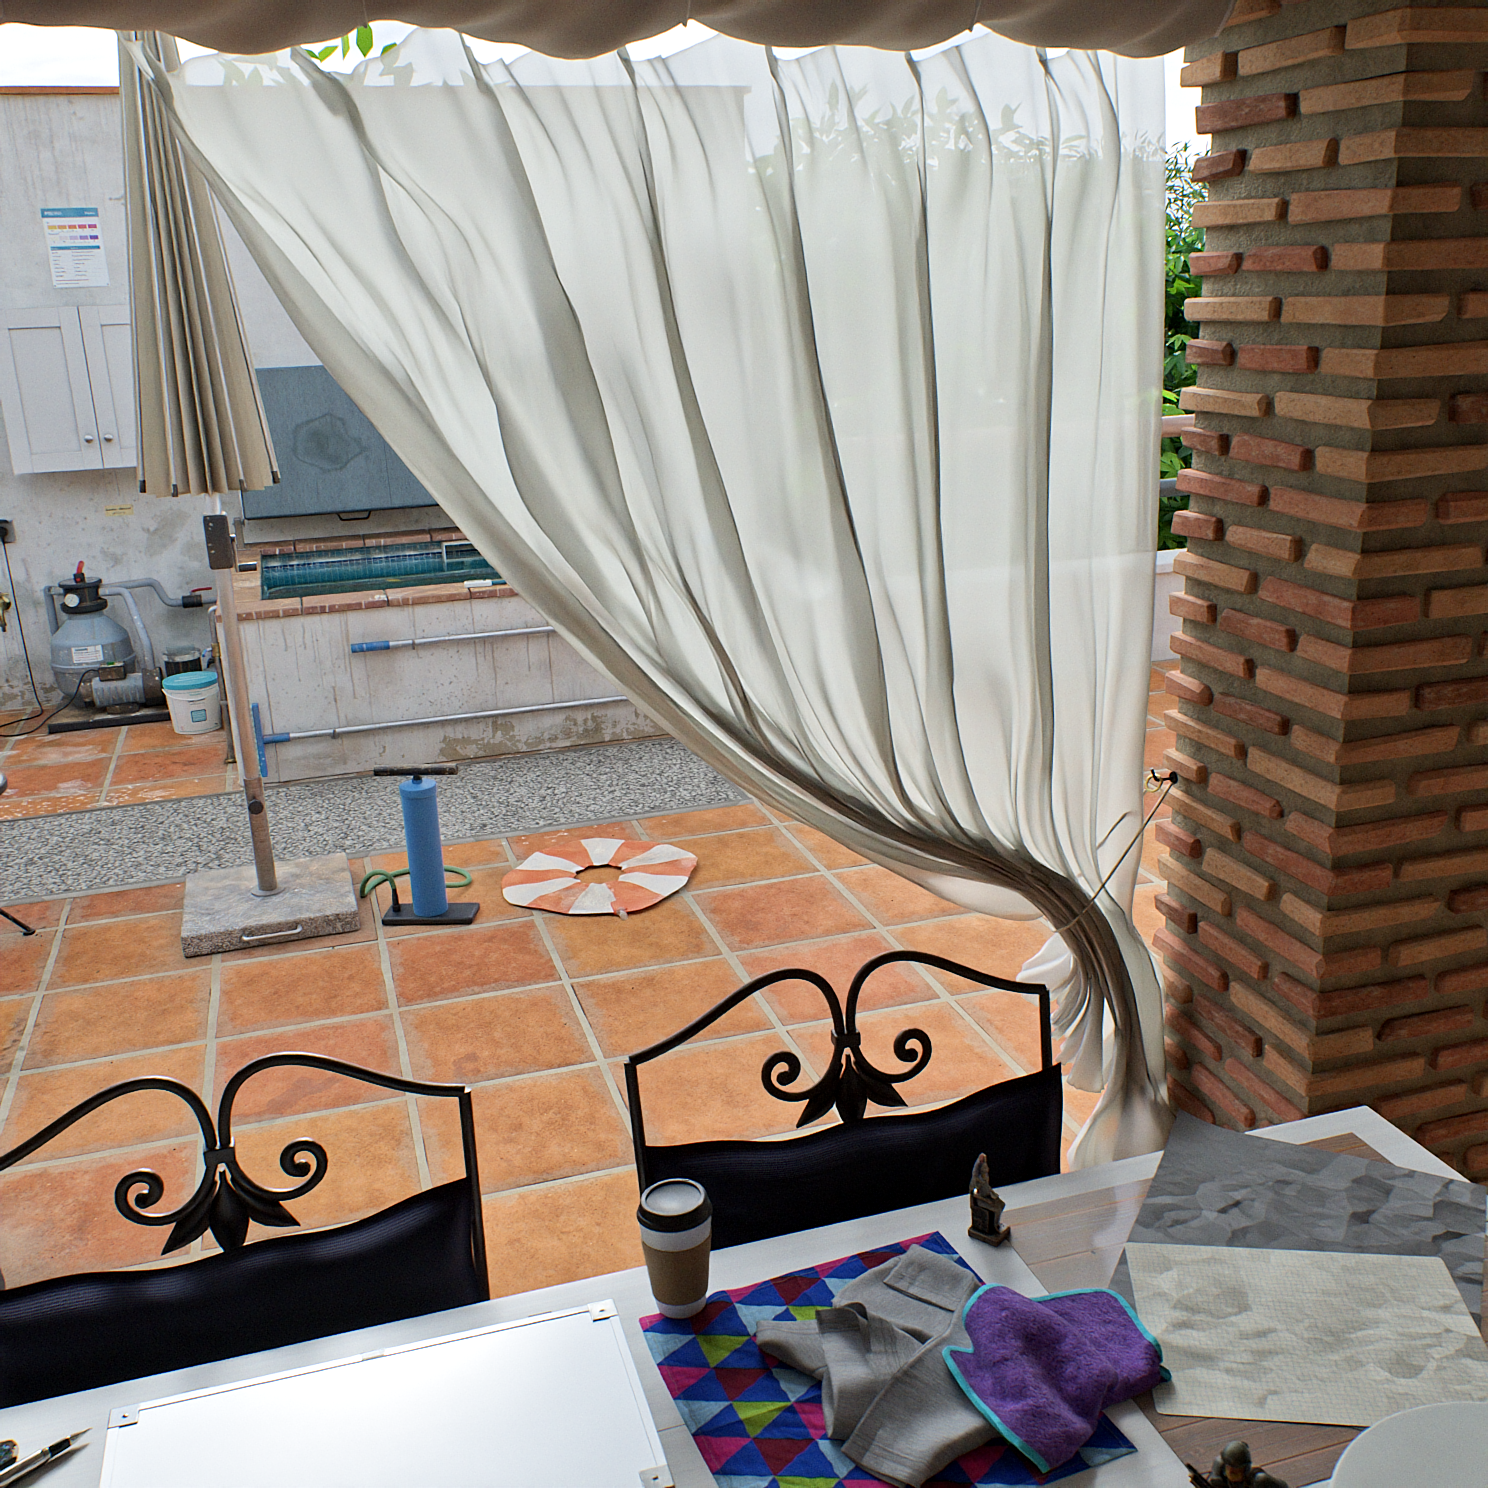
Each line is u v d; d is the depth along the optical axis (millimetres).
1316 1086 2234
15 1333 1253
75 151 5758
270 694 5094
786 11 1818
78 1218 2765
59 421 5772
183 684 5737
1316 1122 1548
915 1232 1395
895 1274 1325
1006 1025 3343
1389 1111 2294
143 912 4133
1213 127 2165
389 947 3857
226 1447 1078
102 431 5820
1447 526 2032
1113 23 1924
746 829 4591
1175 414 6753
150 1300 1292
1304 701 2126
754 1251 1376
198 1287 1302
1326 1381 1188
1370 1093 2295
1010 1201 1436
